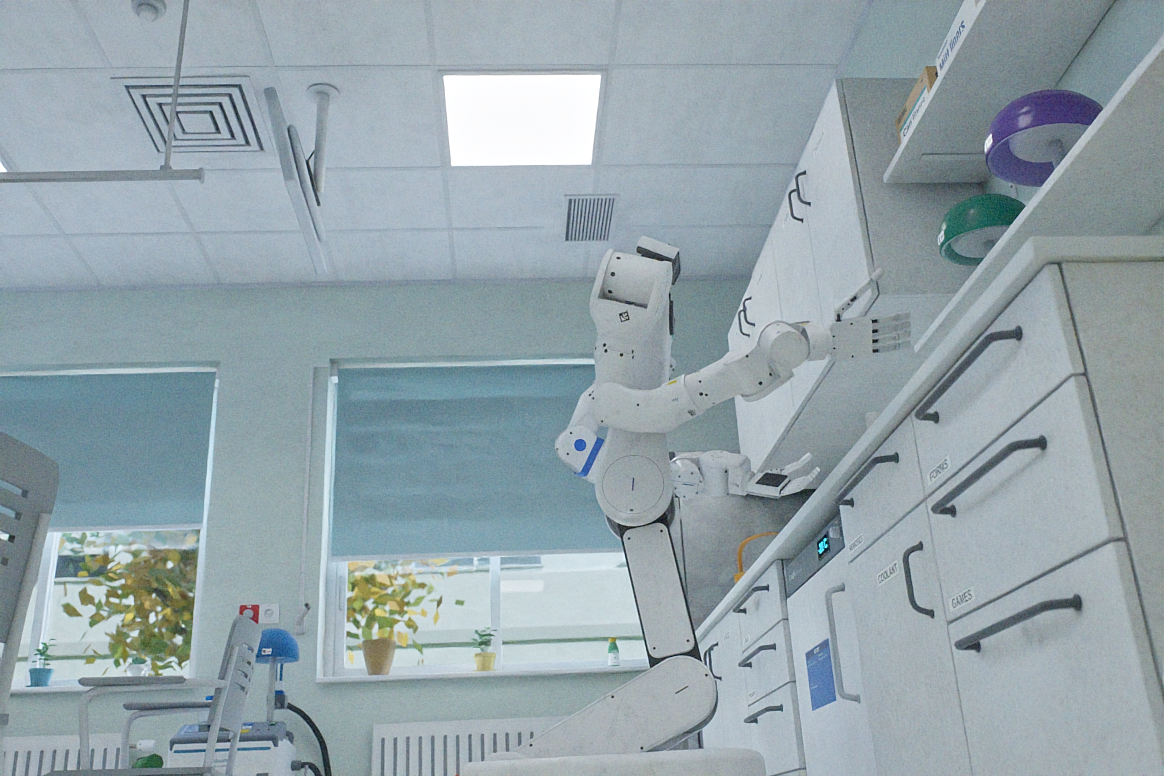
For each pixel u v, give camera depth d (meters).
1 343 5.044
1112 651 1.199
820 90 4.063
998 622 1.392
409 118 4.103
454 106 4.034
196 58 3.732
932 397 1.590
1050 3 2.181
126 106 3.937
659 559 2.222
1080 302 1.308
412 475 4.971
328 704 4.517
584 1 3.573
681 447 5.036
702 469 2.699
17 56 3.671
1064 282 1.324
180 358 5.066
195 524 4.822
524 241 4.985
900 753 1.865
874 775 2.029
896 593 1.869
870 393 3.278
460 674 4.565
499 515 4.922
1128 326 1.300
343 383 5.126
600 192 4.637
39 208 4.534
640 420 2.170
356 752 4.452
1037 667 1.372
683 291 5.346
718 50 3.829
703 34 3.748
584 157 4.377
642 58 3.850
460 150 4.292
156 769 2.708
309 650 4.596
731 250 5.152
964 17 2.359
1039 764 1.371
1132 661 1.160
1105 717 1.215
